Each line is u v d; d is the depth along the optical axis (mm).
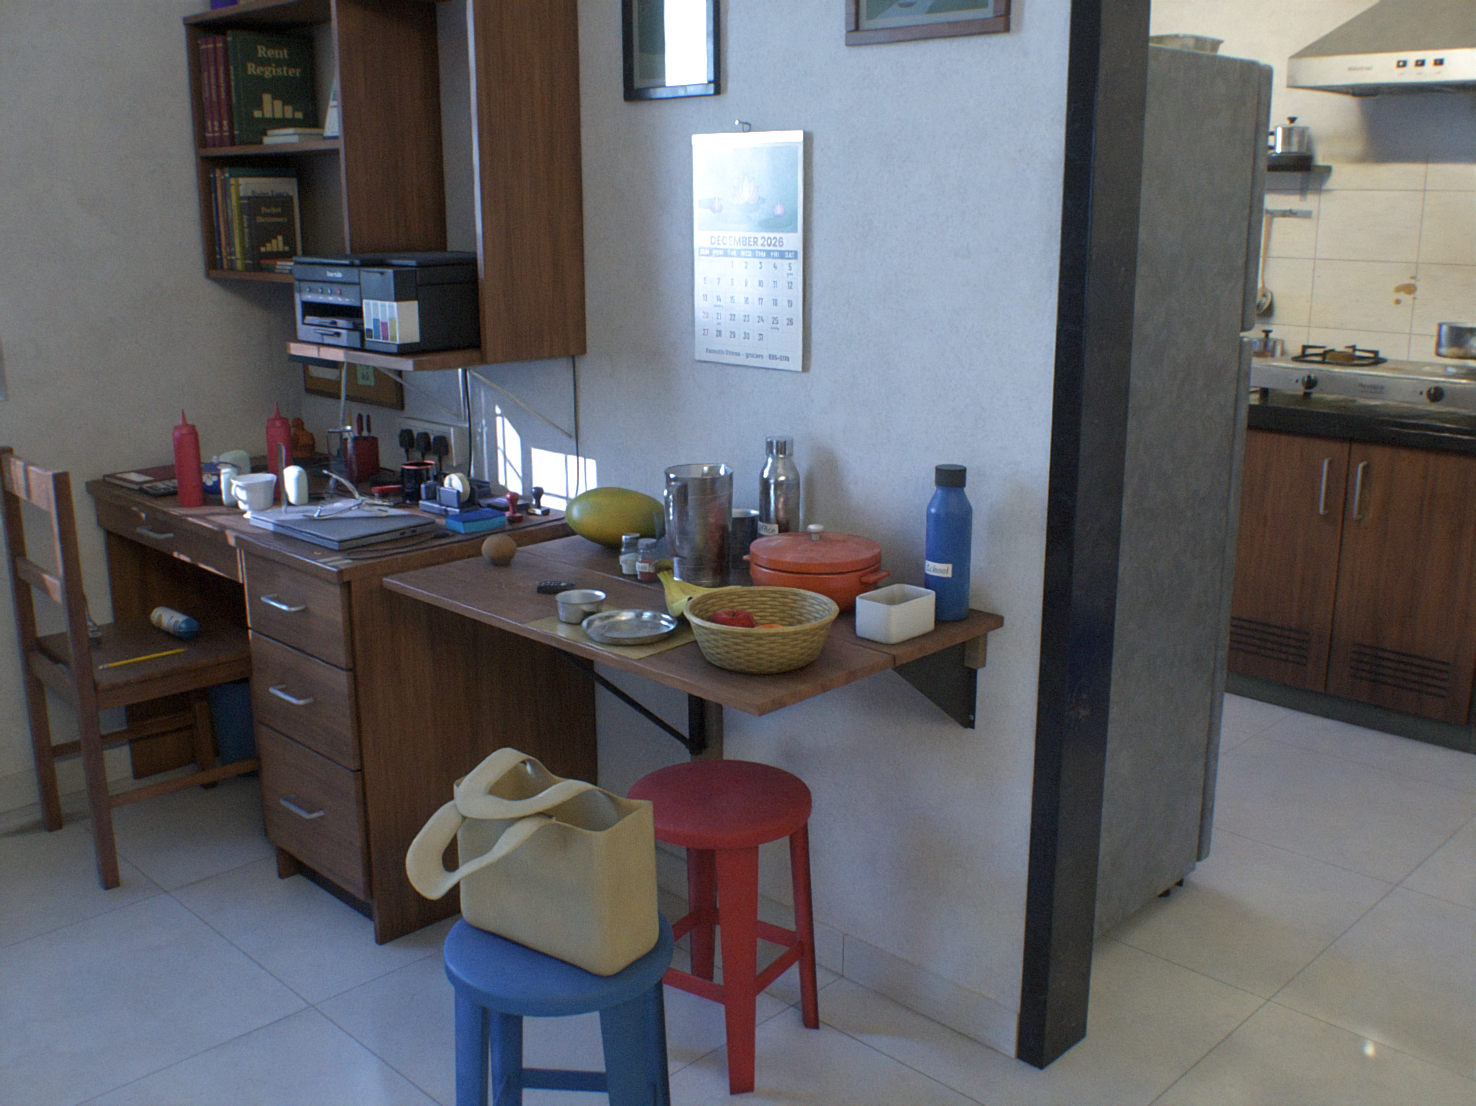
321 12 3085
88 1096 2245
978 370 2170
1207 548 2676
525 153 2633
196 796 3388
